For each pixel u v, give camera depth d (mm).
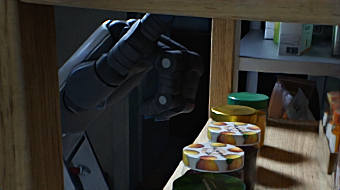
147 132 3439
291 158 1002
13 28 275
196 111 4291
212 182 593
